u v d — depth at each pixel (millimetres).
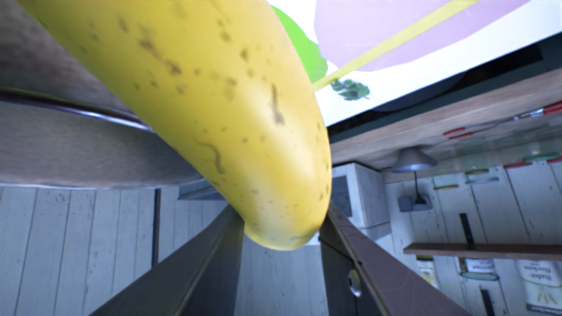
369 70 444
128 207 1421
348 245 58
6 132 216
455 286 916
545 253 641
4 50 87
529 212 795
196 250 56
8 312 990
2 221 1034
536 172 794
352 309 53
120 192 1416
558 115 548
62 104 90
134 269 1378
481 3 315
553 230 753
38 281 1075
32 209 1112
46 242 1123
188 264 51
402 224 1079
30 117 236
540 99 448
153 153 301
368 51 391
